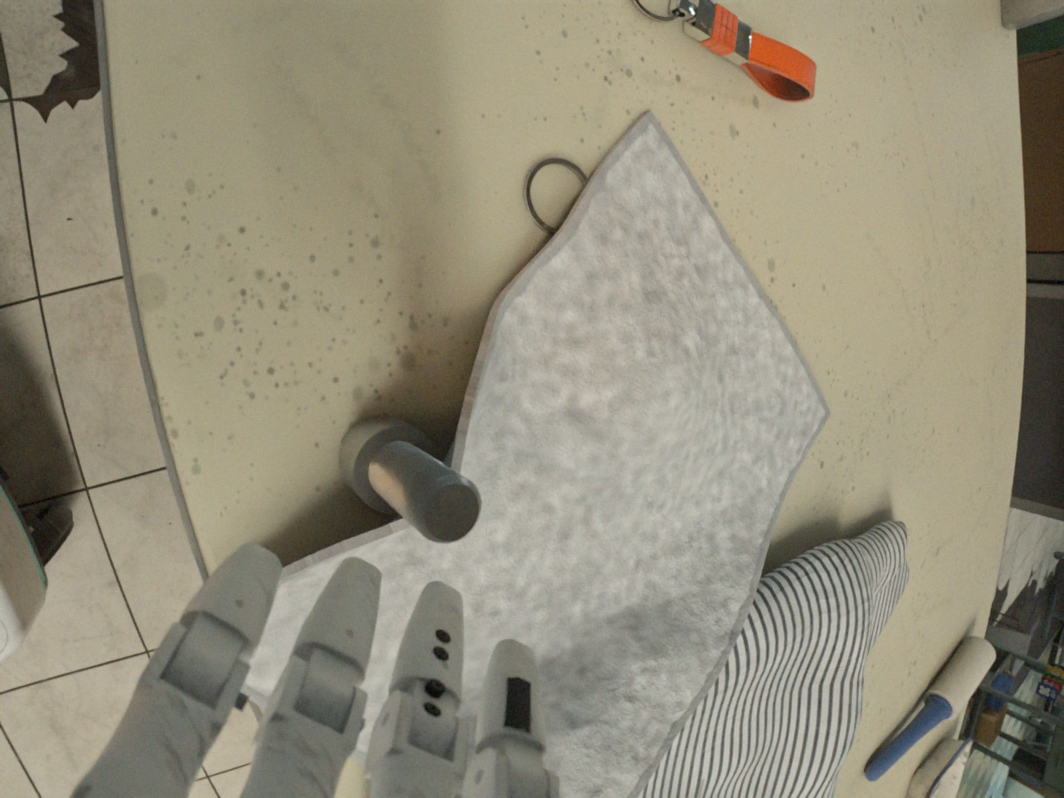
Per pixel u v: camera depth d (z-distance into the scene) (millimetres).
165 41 162
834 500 377
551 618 267
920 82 381
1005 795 5300
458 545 239
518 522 251
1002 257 497
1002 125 477
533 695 122
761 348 310
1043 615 4550
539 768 106
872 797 555
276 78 183
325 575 204
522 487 248
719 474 306
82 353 878
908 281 392
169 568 995
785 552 356
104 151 843
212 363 188
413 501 166
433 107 211
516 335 233
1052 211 1319
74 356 872
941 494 477
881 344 381
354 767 234
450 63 211
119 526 943
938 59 396
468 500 168
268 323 196
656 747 246
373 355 215
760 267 307
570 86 237
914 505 447
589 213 236
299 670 93
